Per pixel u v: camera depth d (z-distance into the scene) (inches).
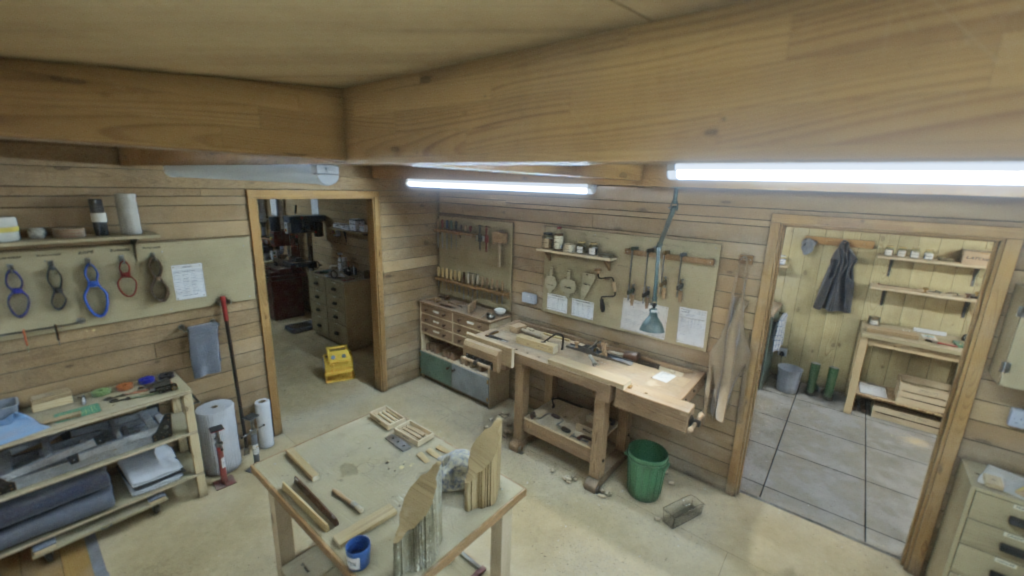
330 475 77.45
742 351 112.16
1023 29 13.49
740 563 98.68
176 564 93.72
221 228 119.76
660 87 20.74
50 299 95.74
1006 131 14.05
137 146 28.23
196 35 20.34
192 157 66.96
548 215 145.13
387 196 159.57
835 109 16.71
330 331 220.94
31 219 92.05
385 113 34.57
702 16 19.10
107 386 106.47
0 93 23.32
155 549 97.28
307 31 20.27
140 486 103.20
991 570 80.39
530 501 115.85
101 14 17.04
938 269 160.32
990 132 14.28
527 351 129.96
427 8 17.57
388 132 34.72
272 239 250.94
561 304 146.67
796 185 73.77
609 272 133.13
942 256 159.07
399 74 32.10
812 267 185.16
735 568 97.32
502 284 159.18
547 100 24.84
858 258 174.74
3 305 90.53
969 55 14.30
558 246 139.15
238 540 100.41
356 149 38.01
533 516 110.64
